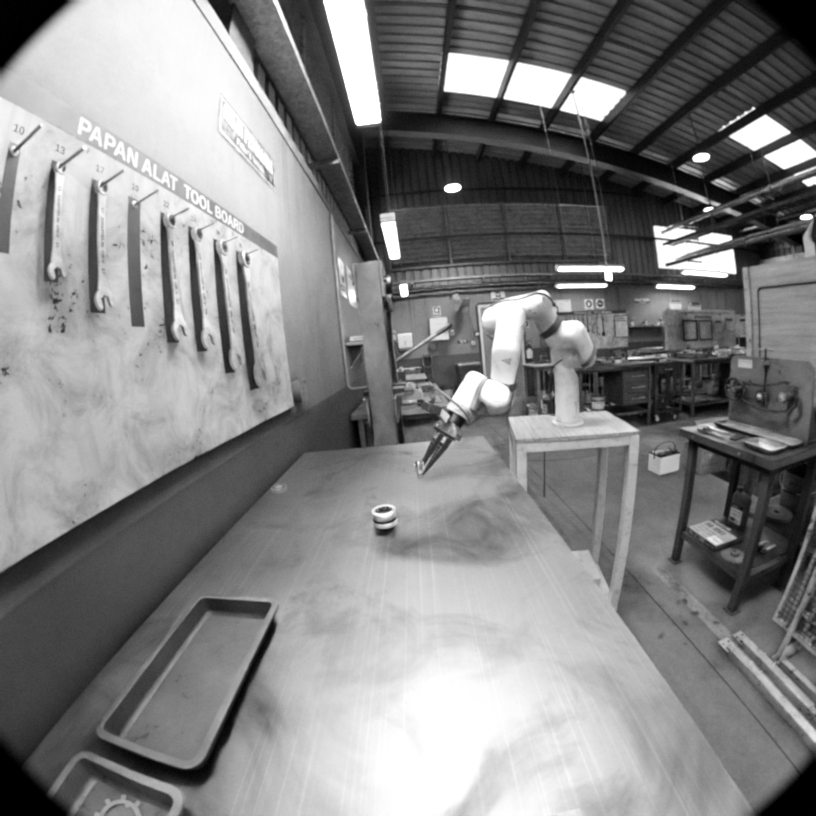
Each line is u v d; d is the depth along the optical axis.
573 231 7.042
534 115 4.919
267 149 1.093
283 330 1.229
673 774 0.157
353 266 1.406
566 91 3.961
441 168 6.760
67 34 0.195
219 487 0.743
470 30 3.142
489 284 6.888
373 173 6.777
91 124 0.309
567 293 7.016
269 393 1.064
